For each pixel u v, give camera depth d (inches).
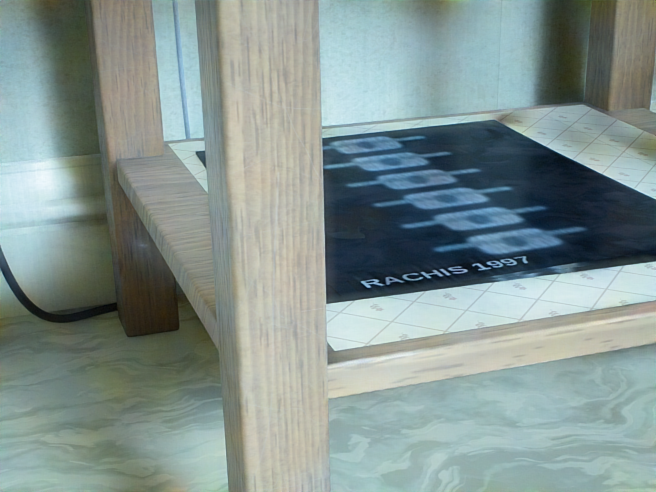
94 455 28.83
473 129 34.70
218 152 18.79
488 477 27.80
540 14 39.58
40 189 35.65
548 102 41.07
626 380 32.46
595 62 37.95
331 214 27.69
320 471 21.46
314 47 18.14
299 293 19.80
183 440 29.49
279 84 18.19
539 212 27.72
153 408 31.07
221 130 18.33
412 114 39.45
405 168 31.16
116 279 35.24
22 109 34.97
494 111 37.77
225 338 20.65
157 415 30.71
